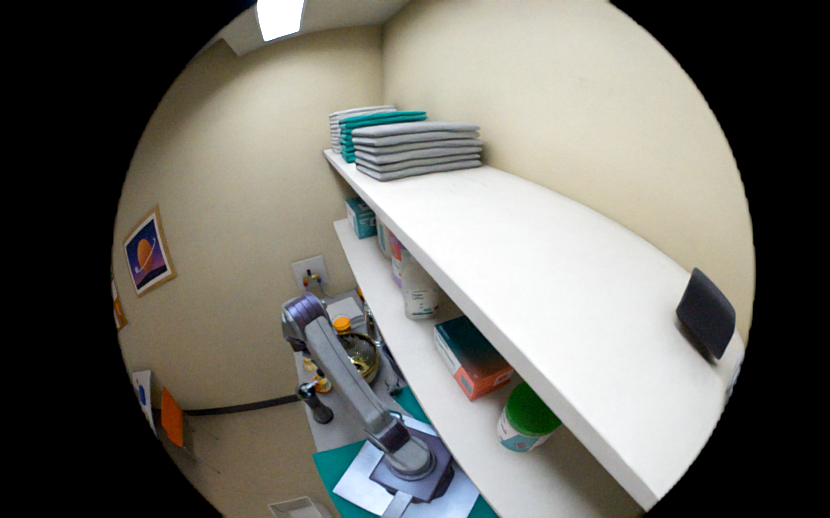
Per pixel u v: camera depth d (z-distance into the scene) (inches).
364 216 41.63
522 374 6.28
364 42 32.82
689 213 7.67
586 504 9.29
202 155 28.65
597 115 11.26
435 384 21.28
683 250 8.69
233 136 31.15
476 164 21.57
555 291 7.90
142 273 25.87
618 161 11.41
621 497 8.04
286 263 49.66
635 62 5.97
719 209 5.15
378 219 36.89
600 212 14.08
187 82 13.64
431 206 13.92
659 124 7.34
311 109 36.89
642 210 10.98
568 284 8.17
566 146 14.68
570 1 5.71
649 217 10.63
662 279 8.10
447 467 20.71
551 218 12.76
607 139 11.47
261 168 37.87
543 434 13.08
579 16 6.61
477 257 9.64
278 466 47.43
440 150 19.29
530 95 15.34
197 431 43.75
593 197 14.23
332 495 21.98
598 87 9.96
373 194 16.09
